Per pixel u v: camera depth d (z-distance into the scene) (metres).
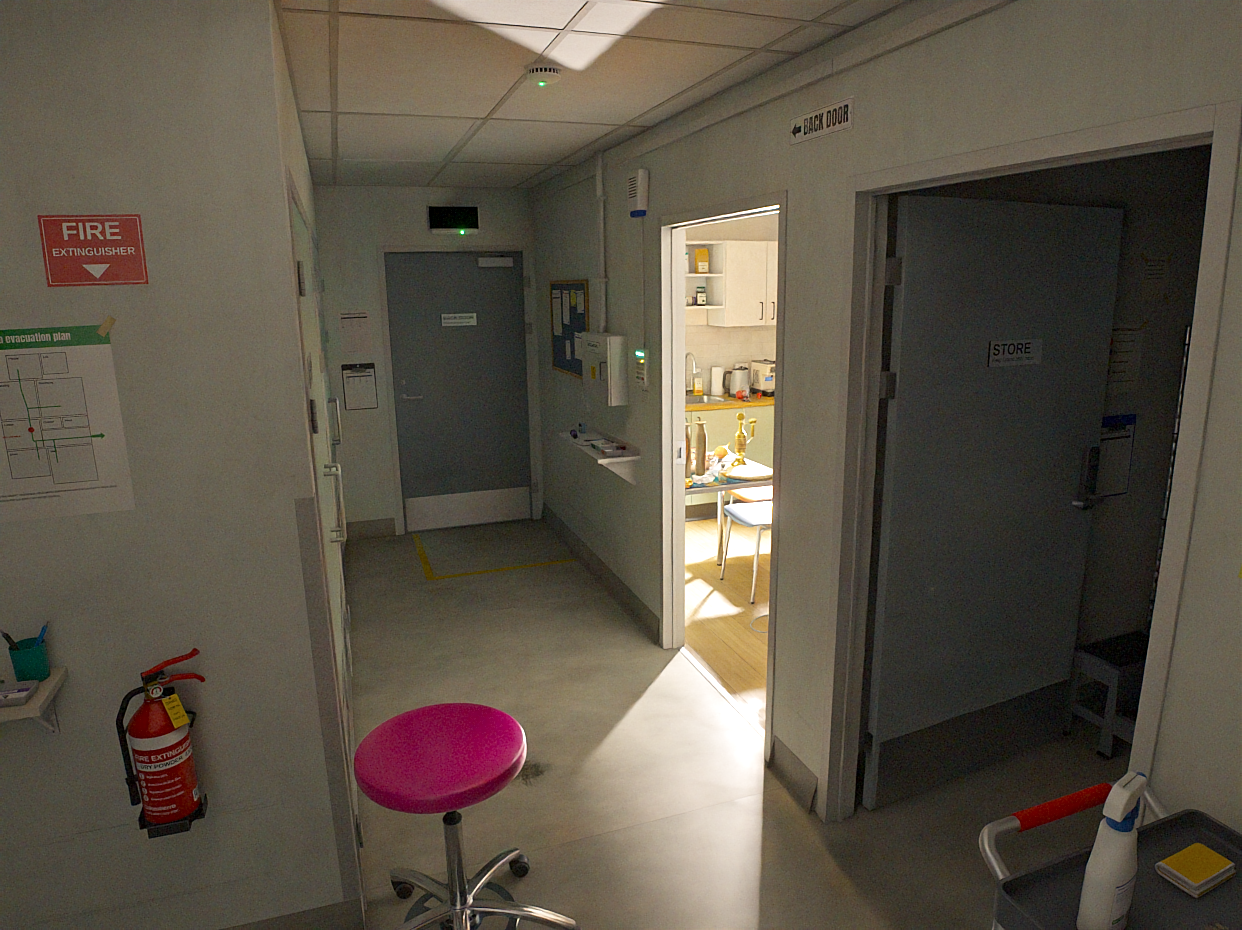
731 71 2.598
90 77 1.587
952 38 1.814
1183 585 1.408
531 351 5.918
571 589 4.761
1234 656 1.328
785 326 2.633
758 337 6.540
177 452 1.788
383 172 4.733
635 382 4.029
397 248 5.451
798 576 2.694
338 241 5.321
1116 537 3.138
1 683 1.707
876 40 2.029
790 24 2.114
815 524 2.567
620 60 2.451
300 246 2.392
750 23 2.104
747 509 4.747
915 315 2.349
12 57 1.533
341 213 5.292
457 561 5.273
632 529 4.270
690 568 5.080
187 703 1.904
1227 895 1.162
